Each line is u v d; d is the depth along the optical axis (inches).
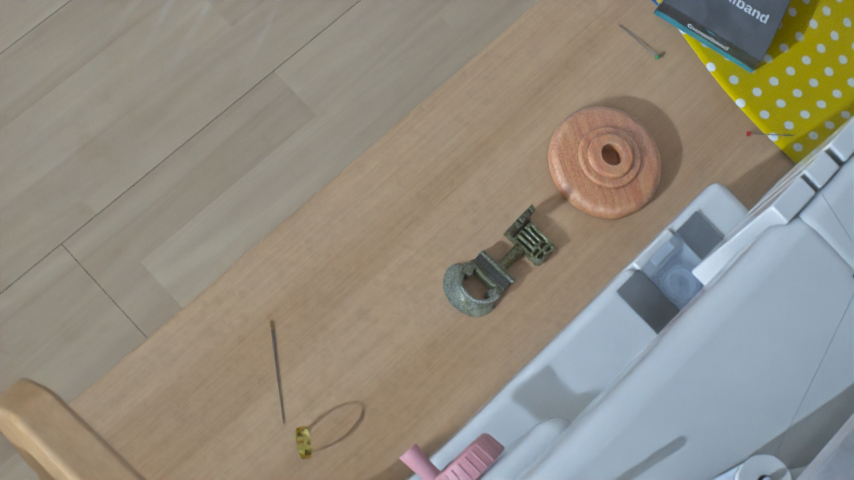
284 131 75.84
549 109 45.34
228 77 76.30
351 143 76.25
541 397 39.10
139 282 71.86
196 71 76.10
